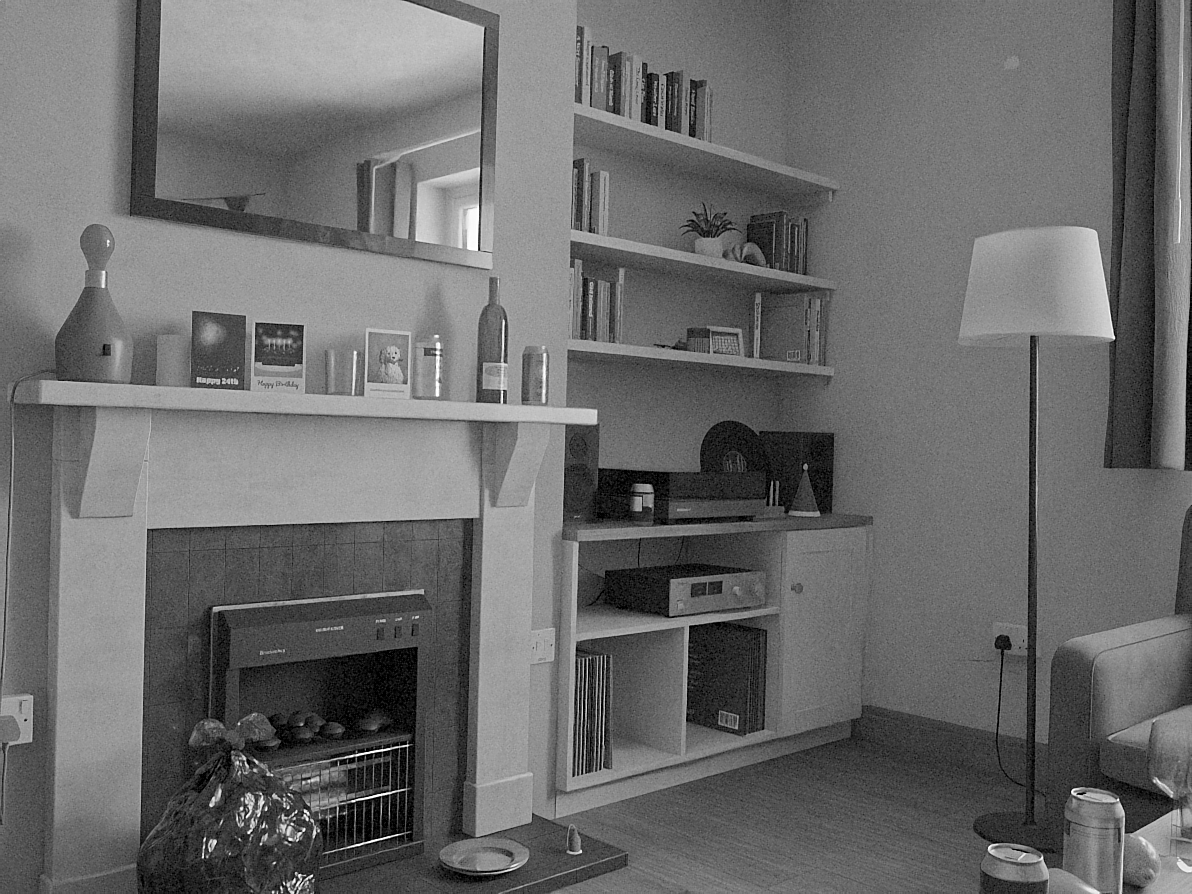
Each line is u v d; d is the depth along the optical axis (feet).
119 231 7.074
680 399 12.366
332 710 8.556
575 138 11.038
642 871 8.544
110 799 6.937
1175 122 9.597
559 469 9.626
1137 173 9.793
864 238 12.712
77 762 6.798
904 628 12.256
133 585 7.007
